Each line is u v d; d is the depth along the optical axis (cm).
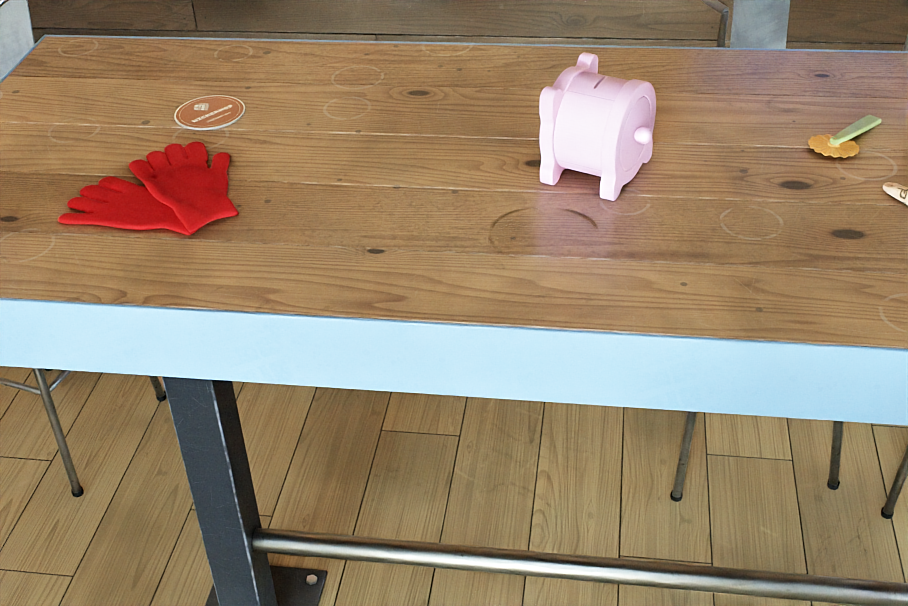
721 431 256.3
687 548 230.5
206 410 180.1
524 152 150.2
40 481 254.6
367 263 132.0
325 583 228.1
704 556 228.7
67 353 133.4
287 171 149.4
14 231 141.4
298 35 319.6
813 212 135.7
